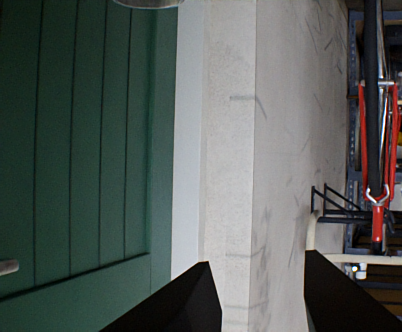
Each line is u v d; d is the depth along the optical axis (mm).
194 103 1228
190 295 65
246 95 1234
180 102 1240
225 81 1251
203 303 71
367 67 1291
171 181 1232
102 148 972
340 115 2777
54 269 840
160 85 1162
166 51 1184
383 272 4435
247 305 1234
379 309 51
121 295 1024
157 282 1174
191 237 1232
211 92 1262
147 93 1133
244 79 1235
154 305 63
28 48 763
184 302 63
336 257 1747
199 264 76
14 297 730
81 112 904
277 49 1420
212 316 75
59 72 840
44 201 815
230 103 1247
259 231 1293
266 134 1328
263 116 1296
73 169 888
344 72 2939
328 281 62
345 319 51
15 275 749
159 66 1154
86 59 911
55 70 829
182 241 1239
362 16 3035
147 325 57
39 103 795
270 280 1419
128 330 57
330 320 51
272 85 1374
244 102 1236
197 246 1227
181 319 61
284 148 1523
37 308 778
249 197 1232
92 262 948
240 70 1238
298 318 1842
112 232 1013
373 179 1430
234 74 1243
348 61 3145
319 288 60
